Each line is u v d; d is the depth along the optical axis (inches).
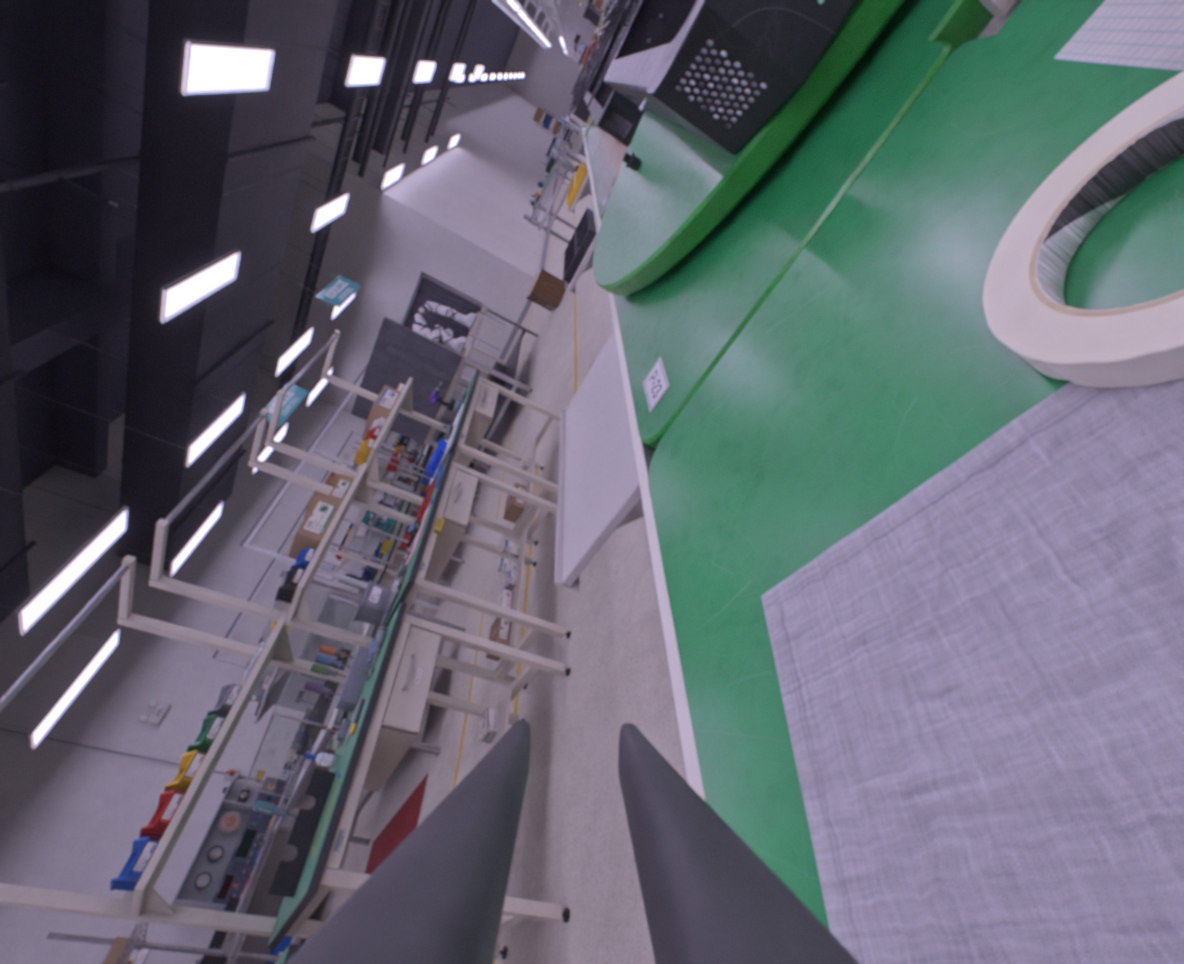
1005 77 11.61
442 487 111.57
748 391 16.06
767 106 17.91
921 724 7.93
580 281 253.13
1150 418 6.85
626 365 27.93
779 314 16.19
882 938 7.31
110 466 328.90
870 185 14.56
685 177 25.42
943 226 11.54
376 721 72.95
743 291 19.00
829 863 8.36
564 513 28.91
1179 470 6.42
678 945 2.16
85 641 259.54
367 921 2.03
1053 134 9.94
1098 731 6.18
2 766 216.07
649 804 3.21
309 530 102.29
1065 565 7.10
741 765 10.73
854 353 12.50
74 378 280.19
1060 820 6.17
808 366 13.89
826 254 15.18
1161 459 6.61
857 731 8.79
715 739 11.66
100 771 229.57
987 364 9.32
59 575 165.25
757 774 10.30
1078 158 8.45
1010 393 8.74
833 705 9.37
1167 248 7.52
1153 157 7.87
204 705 265.49
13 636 247.08
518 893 81.97
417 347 238.32
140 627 85.58
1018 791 6.62
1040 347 7.78
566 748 86.29
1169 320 6.48
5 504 217.09
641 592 84.21
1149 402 6.94
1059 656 6.77
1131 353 6.70
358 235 390.43
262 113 193.23
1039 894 6.09
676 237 23.58
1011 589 7.56
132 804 227.31
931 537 8.95
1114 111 9.04
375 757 78.58
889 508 9.92
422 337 236.21
